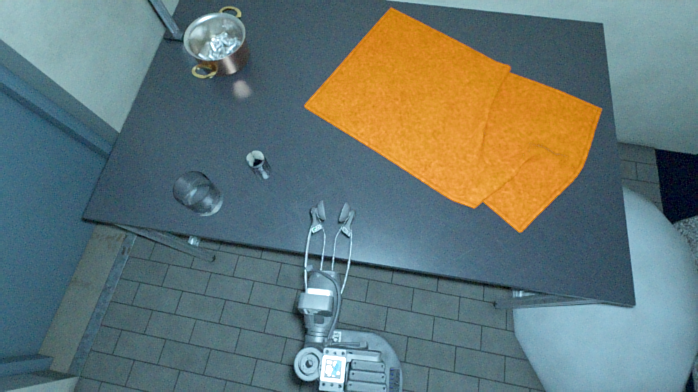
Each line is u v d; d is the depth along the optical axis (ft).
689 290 3.828
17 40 3.146
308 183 2.860
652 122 5.047
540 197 2.774
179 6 3.566
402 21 3.434
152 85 3.227
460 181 2.831
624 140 5.558
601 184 2.817
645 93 4.556
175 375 4.543
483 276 2.579
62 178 4.547
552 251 2.635
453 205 2.775
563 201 2.772
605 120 3.023
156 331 4.735
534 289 2.549
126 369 4.577
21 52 3.196
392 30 3.396
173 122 3.084
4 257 3.989
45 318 4.651
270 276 4.967
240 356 4.610
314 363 1.577
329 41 3.376
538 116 3.033
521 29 3.391
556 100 3.087
